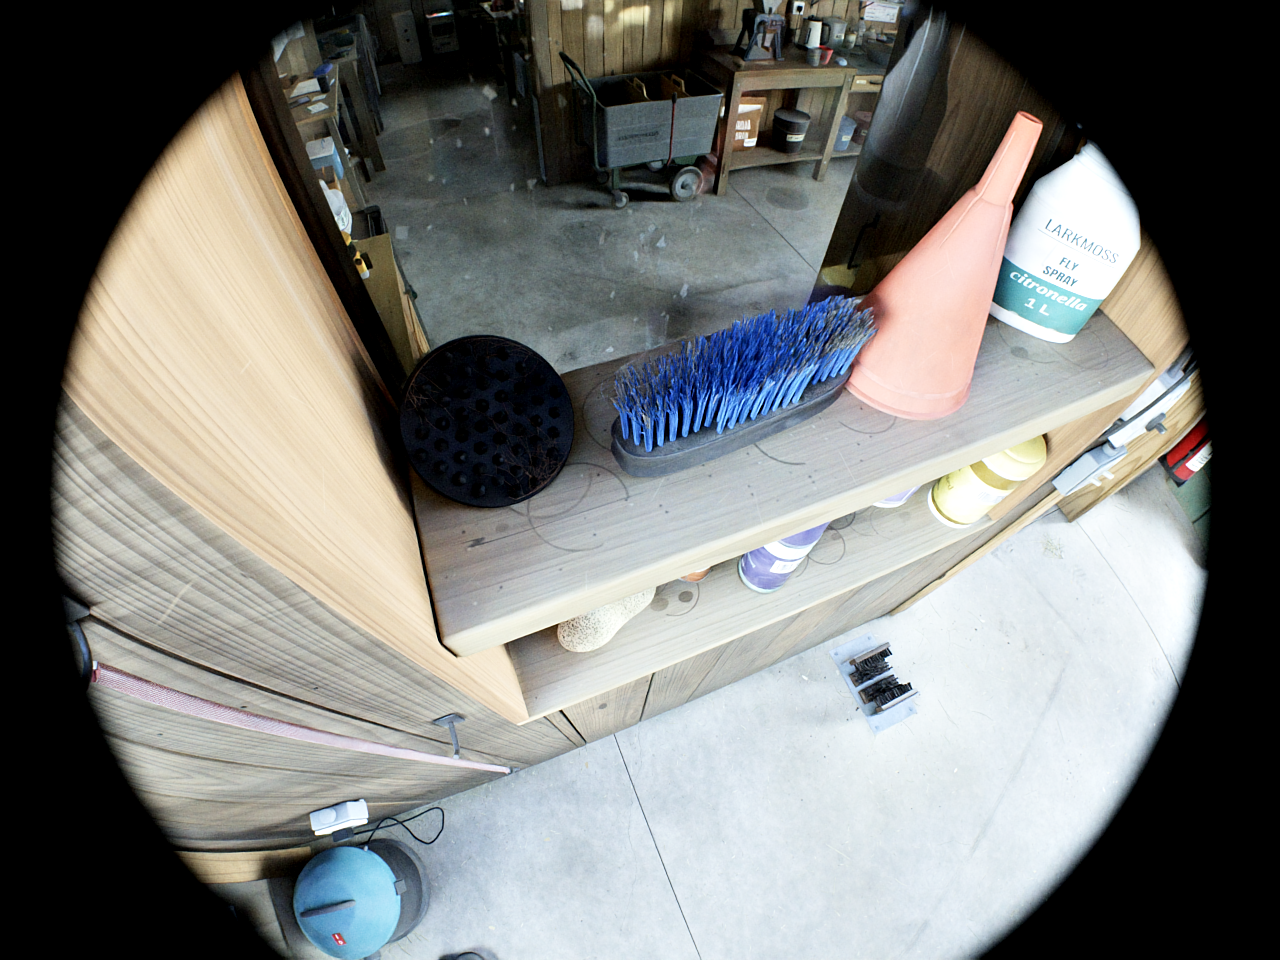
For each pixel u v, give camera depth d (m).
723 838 1.588
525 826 1.597
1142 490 2.334
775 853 1.563
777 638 1.267
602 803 1.640
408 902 1.303
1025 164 0.256
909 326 0.347
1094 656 1.890
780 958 1.397
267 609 0.293
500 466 0.324
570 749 1.658
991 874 1.494
